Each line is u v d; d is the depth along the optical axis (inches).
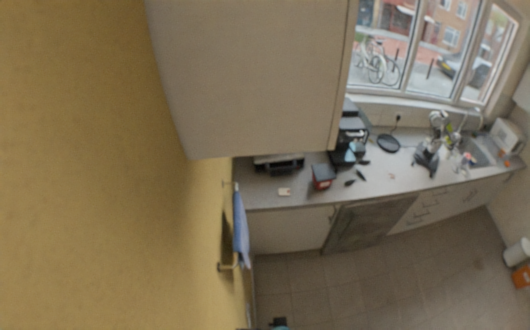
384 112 54.30
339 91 14.03
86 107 5.28
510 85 42.87
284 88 13.54
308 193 41.26
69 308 3.11
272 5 9.27
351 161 44.82
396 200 43.37
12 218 2.05
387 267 61.95
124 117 8.09
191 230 16.83
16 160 2.33
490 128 60.95
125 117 8.18
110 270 5.86
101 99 6.16
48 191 3.48
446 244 64.47
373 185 42.41
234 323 25.99
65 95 4.07
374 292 56.25
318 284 60.01
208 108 14.02
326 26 10.39
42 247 2.88
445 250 62.73
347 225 45.20
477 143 54.93
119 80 7.29
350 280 60.18
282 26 10.32
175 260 12.55
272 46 11.25
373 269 62.08
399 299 53.02
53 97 3.53
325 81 13.33
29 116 2.68
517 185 53.35
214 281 20.99
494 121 57.73
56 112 3.77
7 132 1.99
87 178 5.47
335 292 57.71
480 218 70.21
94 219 5.61
